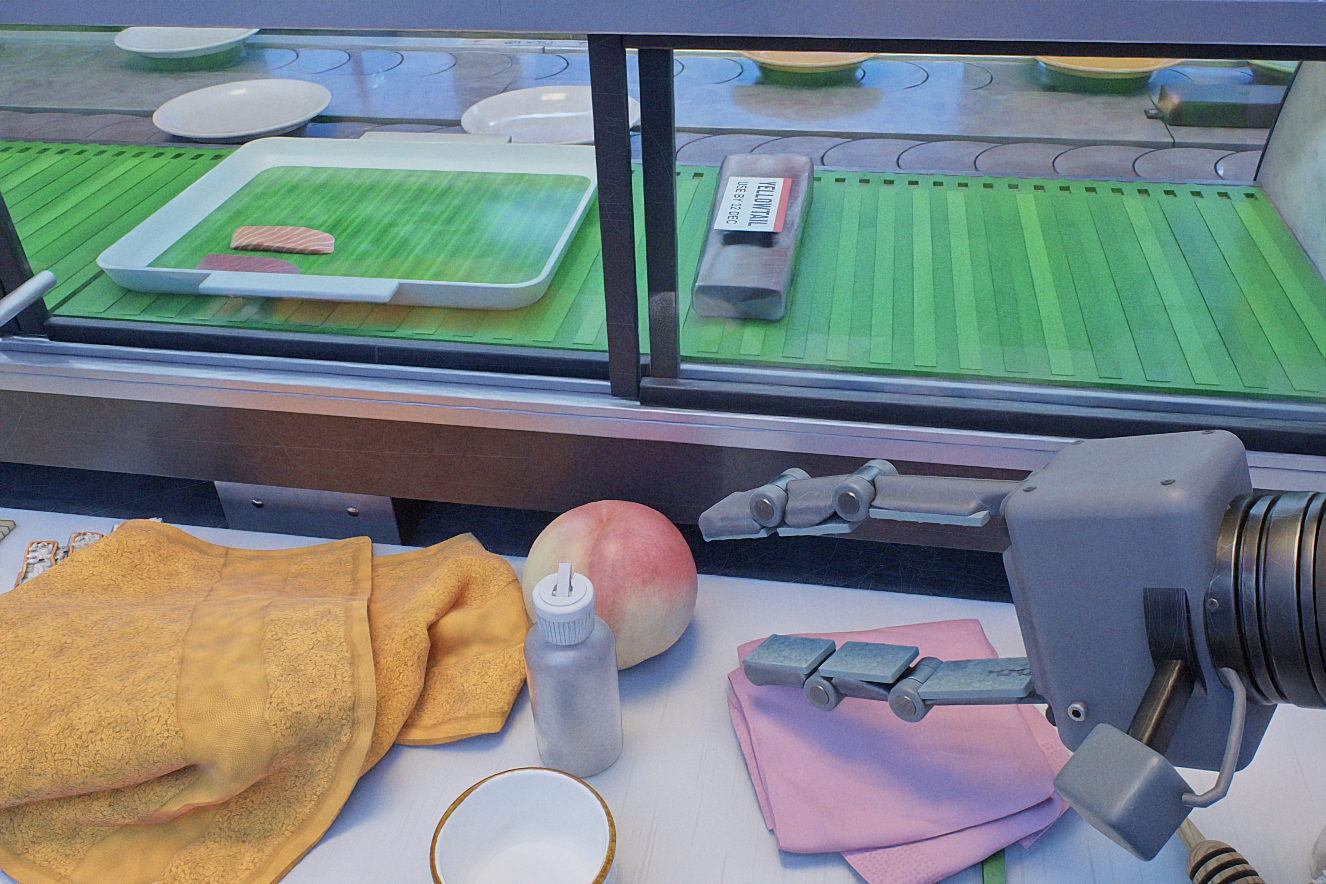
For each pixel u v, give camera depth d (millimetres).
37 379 585
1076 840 452
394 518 636
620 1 418
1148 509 318
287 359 576
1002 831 436
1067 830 456
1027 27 397
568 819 448
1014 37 400
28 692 455
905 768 463
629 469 553
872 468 414
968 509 378
